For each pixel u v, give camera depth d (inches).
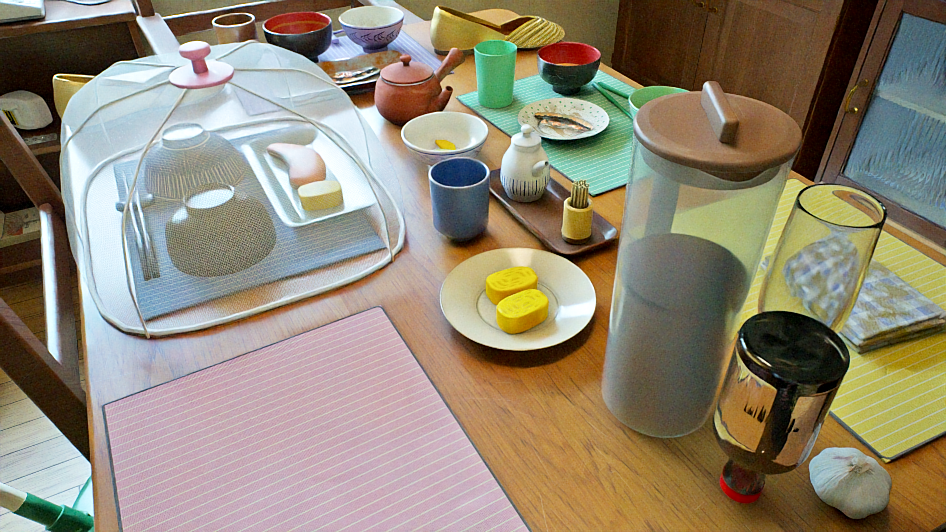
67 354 29.34
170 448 21.86
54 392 25.90
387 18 49.46
